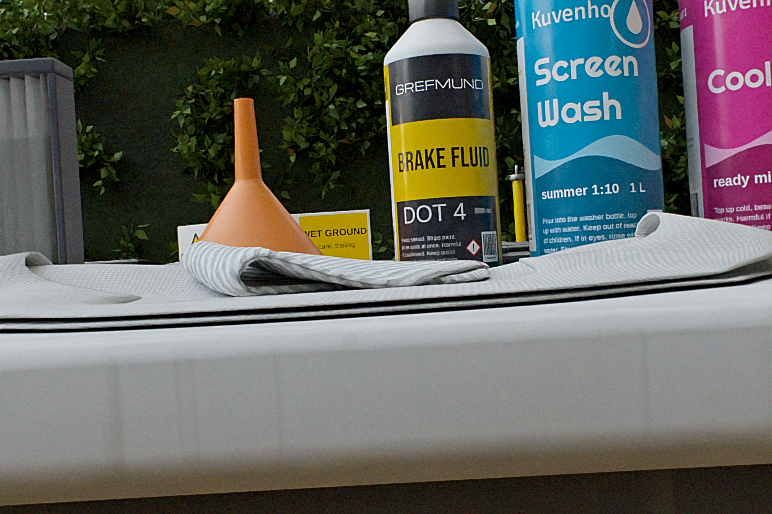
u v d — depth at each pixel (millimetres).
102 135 3078
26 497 260
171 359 251
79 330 323
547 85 605
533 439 249
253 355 251
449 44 606
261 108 3063
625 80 595
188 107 2987
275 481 256
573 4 595
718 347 247
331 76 2970
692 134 627
